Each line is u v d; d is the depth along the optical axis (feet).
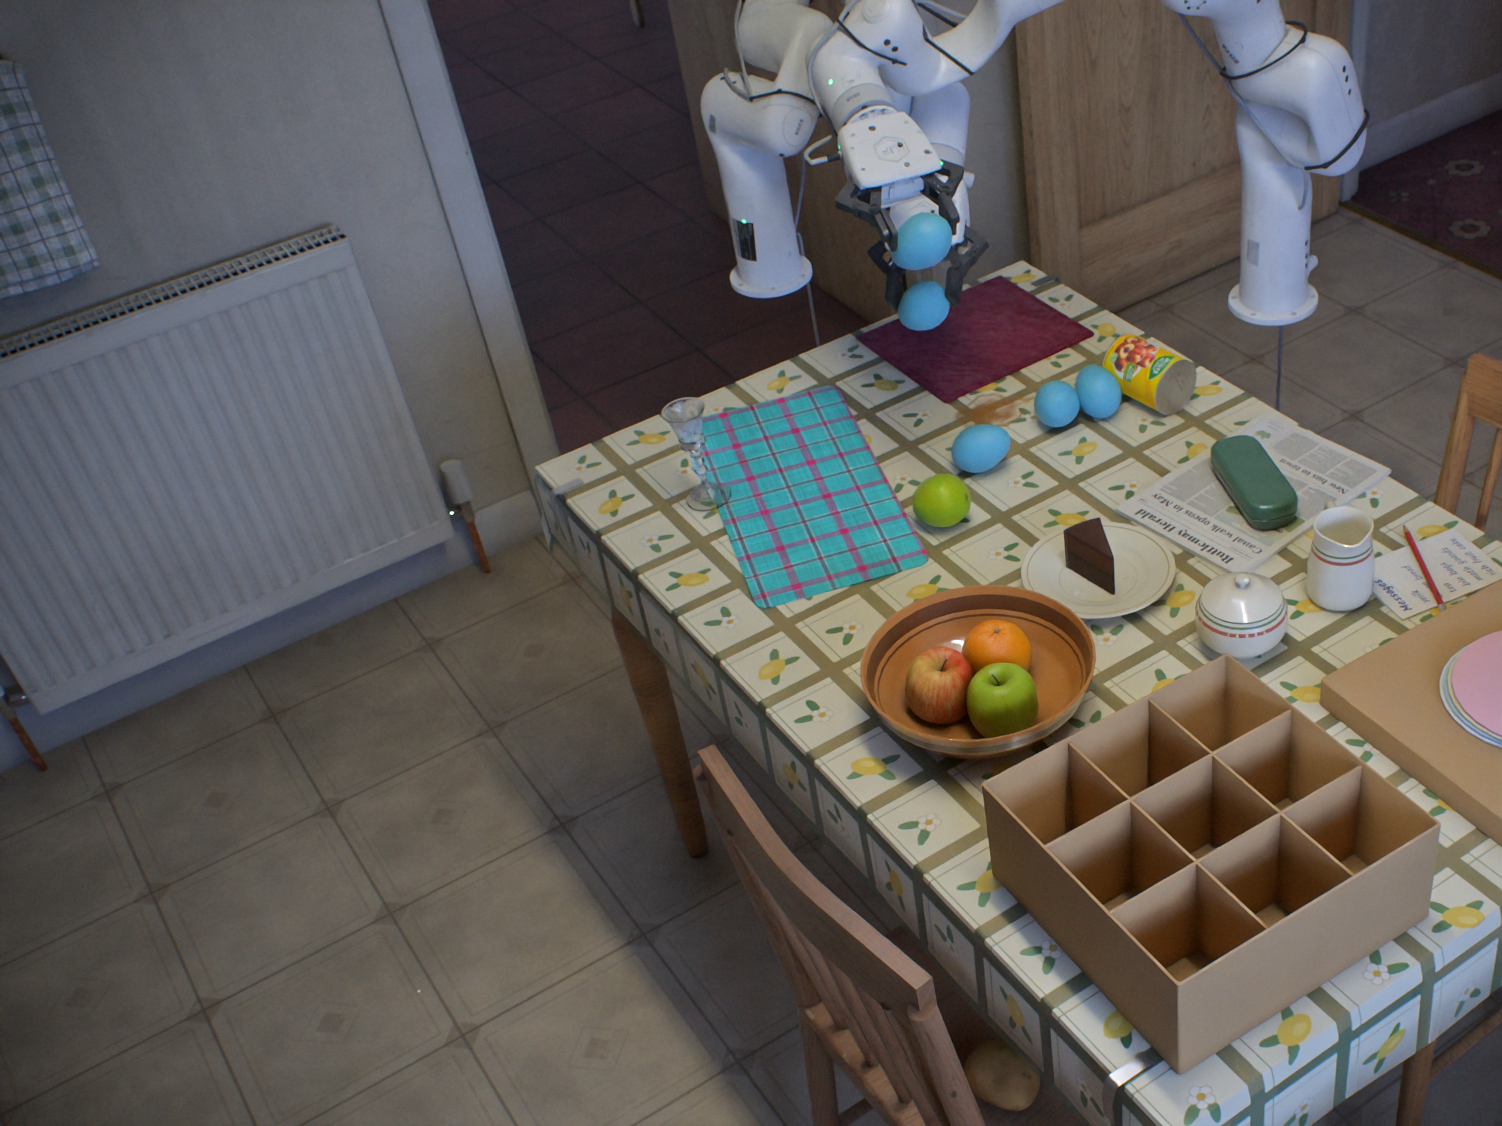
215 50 8.670
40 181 8.222
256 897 8.962
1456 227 13.398
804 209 13.022
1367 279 12.904
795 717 6.056
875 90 6.508
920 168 6.365
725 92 7.800
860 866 5.936
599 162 15.567
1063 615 6.051
